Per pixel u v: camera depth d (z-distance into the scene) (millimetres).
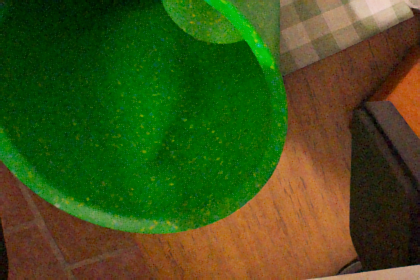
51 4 183
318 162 308
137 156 208
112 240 1242
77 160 194
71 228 1215
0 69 173
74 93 204
